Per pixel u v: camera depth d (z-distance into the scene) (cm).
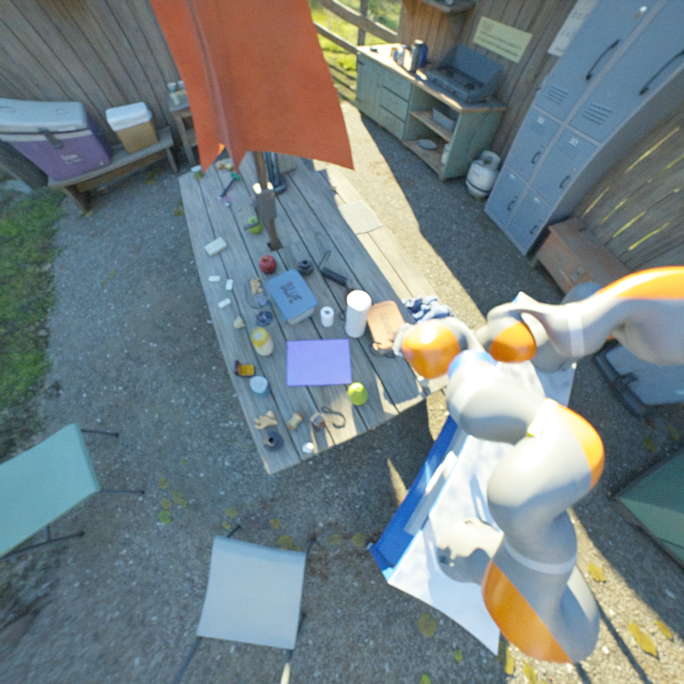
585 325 59.9
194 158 299.5
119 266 229.6
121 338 199.5
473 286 225.1
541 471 36.1
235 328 121.3
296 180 162.7
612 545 143.9
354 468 168.0
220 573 103.8
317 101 69.8
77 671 120.8
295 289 120.5
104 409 175.2
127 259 232.9
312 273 133.6
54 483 115.3
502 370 118.6
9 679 122.0
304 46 57.1
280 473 165.6
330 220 148.2
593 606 49.5
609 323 56.8
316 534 150.6
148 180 284.1
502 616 49.6
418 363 68.4
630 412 178.9
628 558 142.0
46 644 124.5
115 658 121.2
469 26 217.3
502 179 225.1
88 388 180.7
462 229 252.1
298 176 164.4
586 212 197.7
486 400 51.0
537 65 186.7
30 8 194.2
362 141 311.6
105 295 216.3
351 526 153.1
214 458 167.4
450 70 231.1
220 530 148.4
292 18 53.0
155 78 232.0
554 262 206.9
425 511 129.0
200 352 196.8
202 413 179.1
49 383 180.7
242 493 159.3
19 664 123.2
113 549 137.9
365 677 118.3
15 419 168.1
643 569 140.6
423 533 91.4
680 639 131.9
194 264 229.1
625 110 134.5
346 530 152.0
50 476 116.7
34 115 202.7
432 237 245.7
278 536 149.2
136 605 127.8
